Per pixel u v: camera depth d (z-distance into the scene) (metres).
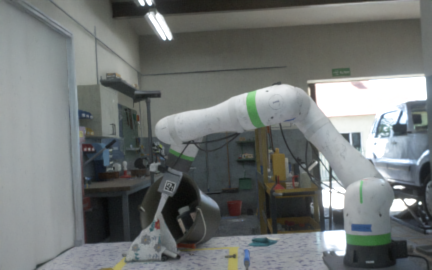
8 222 1.789
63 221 2.348
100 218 6.139
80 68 5.671
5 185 1.785
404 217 7.561
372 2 7.363
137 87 7.941
